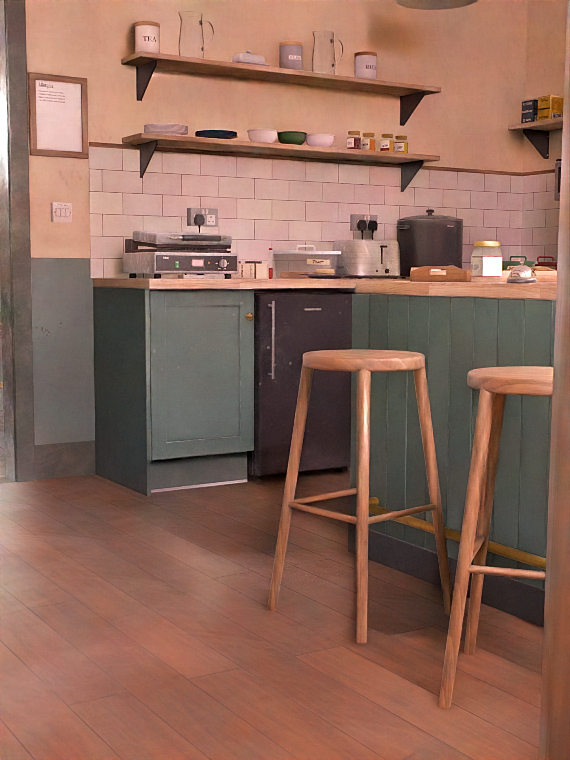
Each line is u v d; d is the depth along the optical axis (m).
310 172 5.461
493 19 6.010
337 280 4.867
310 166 5.457
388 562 3.435
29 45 4.662
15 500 4.421
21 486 4.710
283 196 5.390
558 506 0.160
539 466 2.850
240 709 2.315
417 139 5.808
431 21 5.786
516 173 6.185
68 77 4.744
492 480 2.549
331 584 3.246
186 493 4.574
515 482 2.930
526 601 2.909
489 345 2.991
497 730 2.215
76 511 4.222
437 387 3.192
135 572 3.367
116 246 4.946
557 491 0.161
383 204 5.718
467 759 2.082
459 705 2.342
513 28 6.093
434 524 2.941
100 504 4.351
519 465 2.914
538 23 6.066
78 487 4.693
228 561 3.500
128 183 4.949
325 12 5.431
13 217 4.678
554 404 0.166
